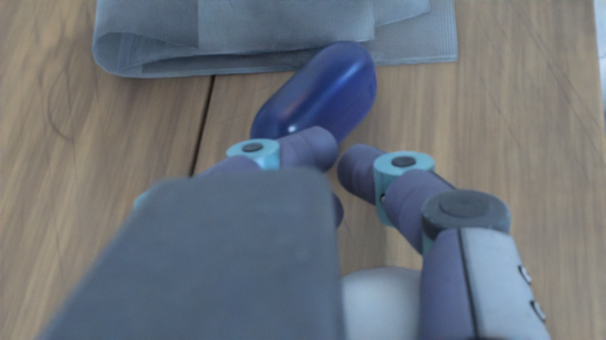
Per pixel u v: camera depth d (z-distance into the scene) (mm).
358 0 245
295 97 181
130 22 226
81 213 237
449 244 86
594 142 204
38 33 287
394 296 100
